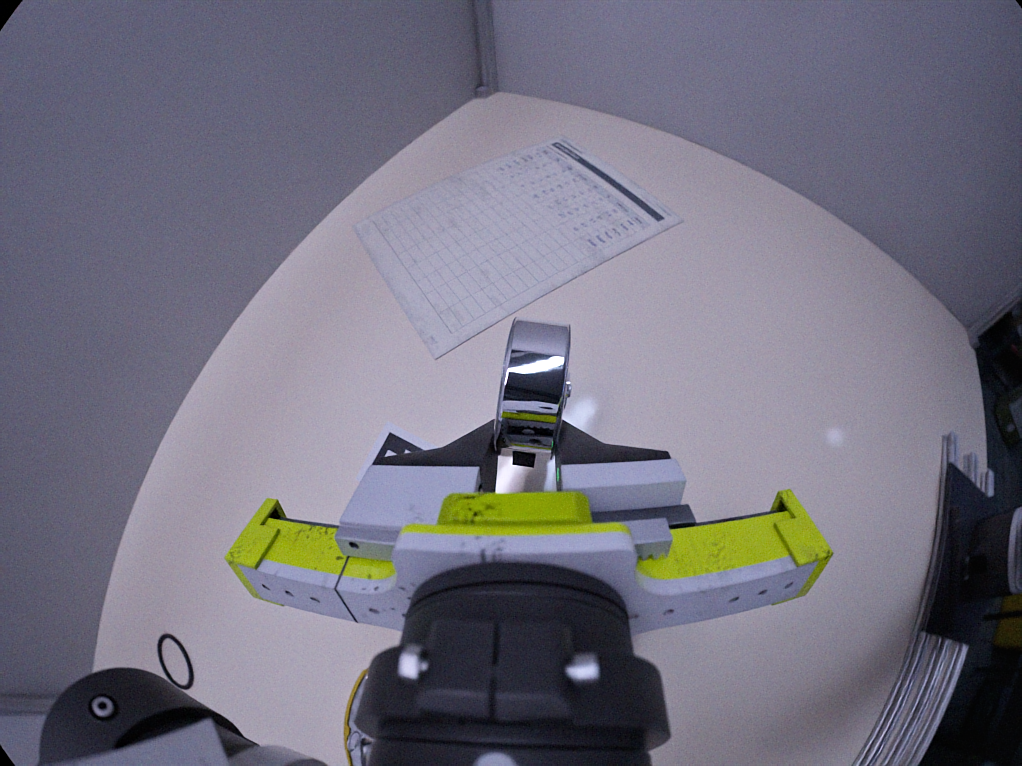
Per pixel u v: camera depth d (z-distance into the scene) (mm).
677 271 332
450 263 340
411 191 392
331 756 168
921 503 222
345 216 382
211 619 210
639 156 413
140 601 204
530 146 420
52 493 138
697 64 325
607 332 306
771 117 331
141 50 84
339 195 387
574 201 371
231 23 137
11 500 84
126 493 236
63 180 87
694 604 83
